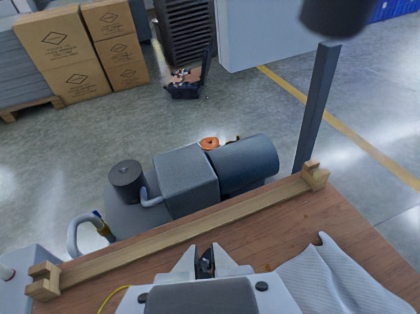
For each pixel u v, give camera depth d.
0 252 1.499
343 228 0.560
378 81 2.409
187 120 2.291
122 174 0.940
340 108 2.161
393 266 0.489
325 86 0.625
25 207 1.743
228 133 2.086
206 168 0.802
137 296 0.108
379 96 2.226
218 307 0.076
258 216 0.609
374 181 1.564
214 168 0.838
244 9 0.463
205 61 2.216
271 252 0.540
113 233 0.908
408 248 1.242
